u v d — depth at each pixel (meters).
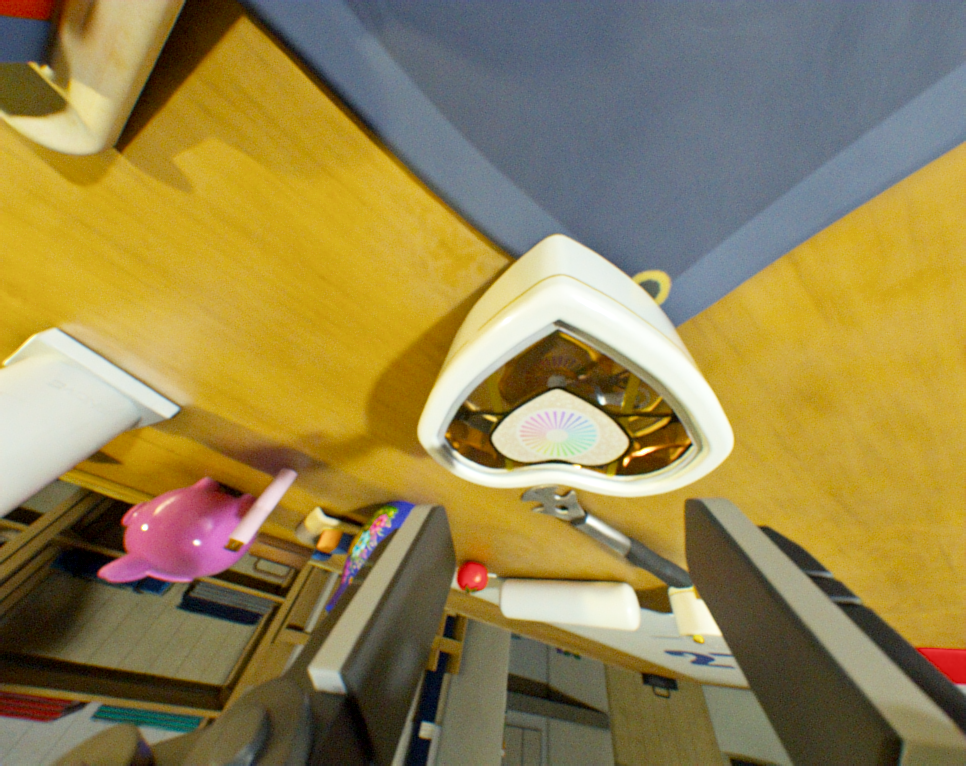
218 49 0.110
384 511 0.362
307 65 0.108
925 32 0.083
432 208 0.136
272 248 0.163
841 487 0.225
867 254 0.122
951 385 0.155
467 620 2.716
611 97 0.102
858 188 0.107
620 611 0.420
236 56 0.111
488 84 0.104
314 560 0.734
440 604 0.065
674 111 0.102
